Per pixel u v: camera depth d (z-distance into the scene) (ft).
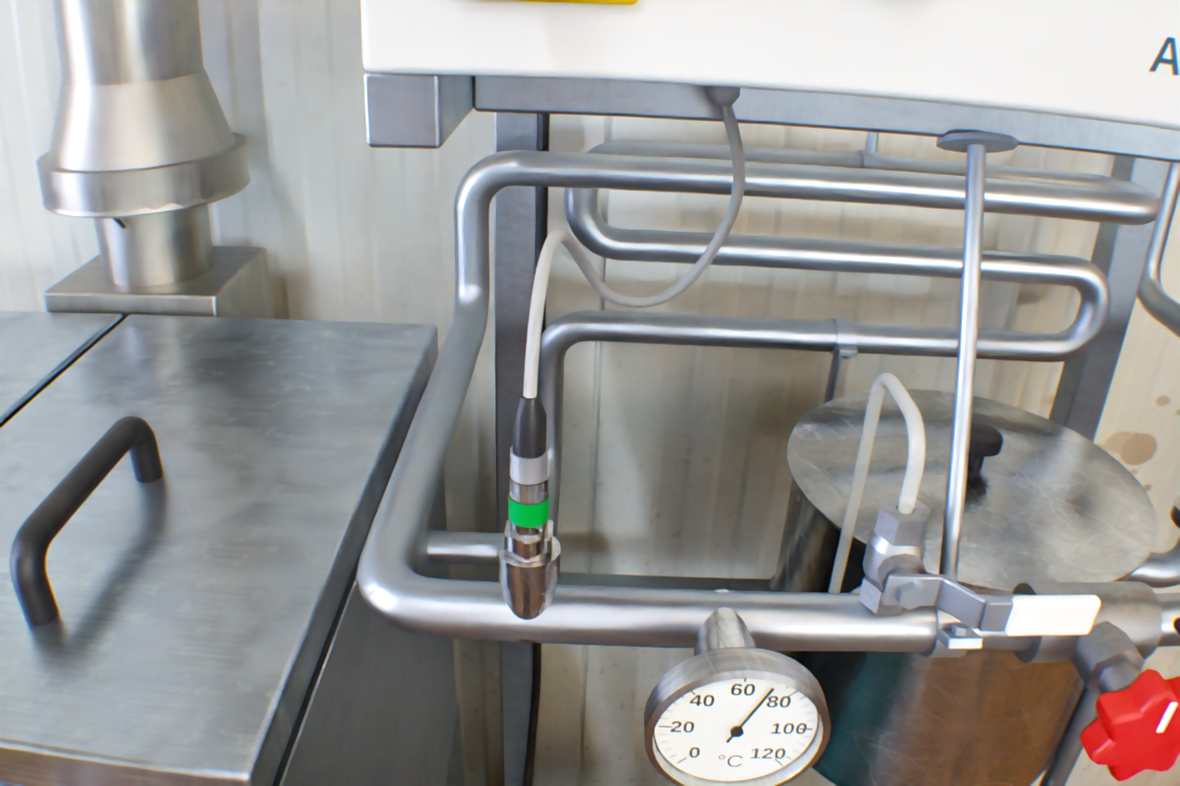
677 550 3.824
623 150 2.500
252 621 1.484
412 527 1.601
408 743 2.334
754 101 1.364
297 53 2.938
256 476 1.883
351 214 3.187
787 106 1.367
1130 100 1.015
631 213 3.174
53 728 1.234
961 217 3.161
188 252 2.728
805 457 2.410
